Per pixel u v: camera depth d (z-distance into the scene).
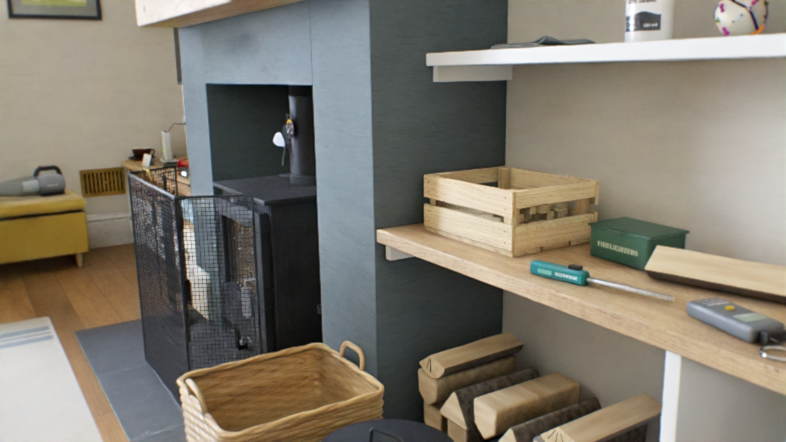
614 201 1.527
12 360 2.464
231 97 2.618
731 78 1.265
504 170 1.672
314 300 2.182
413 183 1.669
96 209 4.081
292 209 2.093
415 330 1.747
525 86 1.717
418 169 1.670
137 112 4.112
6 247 3.424
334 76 1.703
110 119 4.040
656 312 1.048
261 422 1.838
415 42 1.606
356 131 1.644
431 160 1.686
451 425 1.630
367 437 1.395
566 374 1.720
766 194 1.236
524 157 1.751
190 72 2.695
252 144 2.693
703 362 0.932
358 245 1.706
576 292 1.148
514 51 1.374
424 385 1.681
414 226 1.658
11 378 2.316
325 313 1.918
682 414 1.004
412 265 1.708
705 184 1.335
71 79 3.896
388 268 1.672
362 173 1.645
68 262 3.783
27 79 3.782
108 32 3.957
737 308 0.989
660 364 1.476
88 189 4.031
